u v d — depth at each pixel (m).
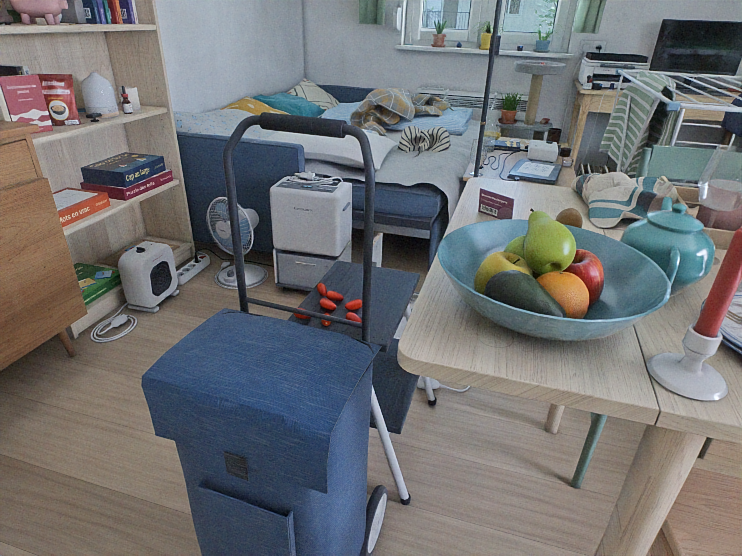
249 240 2.367
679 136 3.434
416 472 1.337
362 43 3.757
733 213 0.908
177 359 0.783
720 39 2.996
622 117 1.945
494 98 3.572
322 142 2.221
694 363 0.554
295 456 0.703
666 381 0.556
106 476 1.294
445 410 1.551
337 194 1.885
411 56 3.699
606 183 1.055
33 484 1.265
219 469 0.811
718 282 0.511
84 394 1.562
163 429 0.791
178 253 2.325
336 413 0.692
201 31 2.664
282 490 0.775
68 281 1.581
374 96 3.072
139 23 1.969
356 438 0.814
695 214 1.053
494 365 0.583
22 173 1.393
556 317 0.534
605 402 0.540
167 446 1.389
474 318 0.672
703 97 2.817
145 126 2.181
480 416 1.532
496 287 0.591
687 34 3.038
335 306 1.169
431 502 1.256
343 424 0.732
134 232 2.386
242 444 0.736
